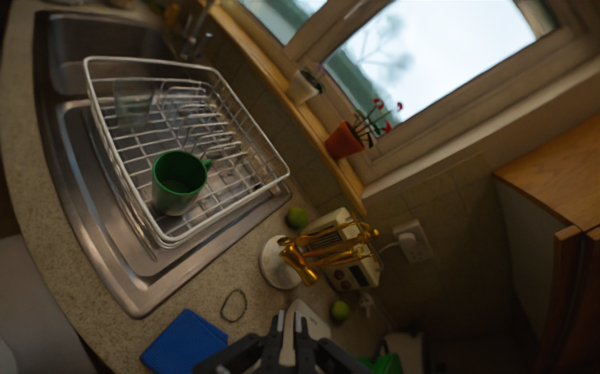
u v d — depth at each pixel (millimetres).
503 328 412
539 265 188
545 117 190
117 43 339
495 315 418
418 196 429
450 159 356
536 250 193
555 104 164
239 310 286
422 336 462
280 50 538
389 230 515
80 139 185
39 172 123
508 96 285
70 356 121
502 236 338
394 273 574
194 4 437
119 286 170
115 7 277
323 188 565
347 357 98
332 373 99
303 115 501
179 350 181
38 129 125
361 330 503
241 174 447
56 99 150
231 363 88
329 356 102
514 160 260
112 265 174
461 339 533
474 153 319
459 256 428
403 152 517
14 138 91
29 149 112
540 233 172
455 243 422
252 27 530
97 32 258
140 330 165
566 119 158
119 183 225
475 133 340
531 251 213
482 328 466
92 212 176
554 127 183
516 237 272
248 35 540
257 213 423
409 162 524
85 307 126
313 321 371
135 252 210
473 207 360
